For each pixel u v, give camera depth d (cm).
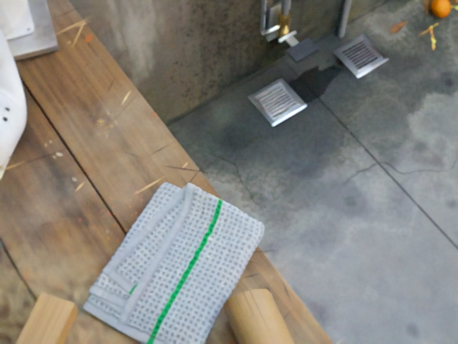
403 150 195.0
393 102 203.2
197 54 183.6
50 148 98.7
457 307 172.2
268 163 192.7
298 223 183.6
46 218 93.2
